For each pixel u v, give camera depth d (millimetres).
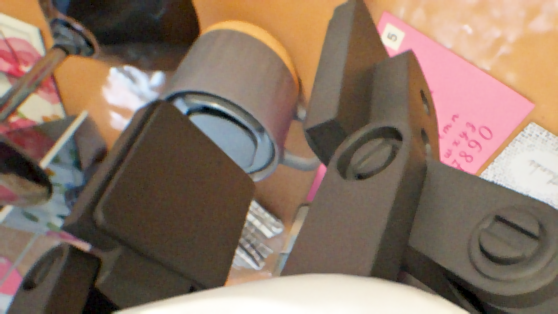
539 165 420
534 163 418
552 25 298
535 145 397
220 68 251
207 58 254
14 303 65
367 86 63
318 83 56
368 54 67
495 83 339
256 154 288
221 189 96
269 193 467
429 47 313
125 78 341
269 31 305
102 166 75
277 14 295
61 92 354
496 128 378
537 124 376
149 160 79
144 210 76
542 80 337
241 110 252
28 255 595
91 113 373
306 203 481
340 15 67
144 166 78
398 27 300
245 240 450
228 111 245
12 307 64
